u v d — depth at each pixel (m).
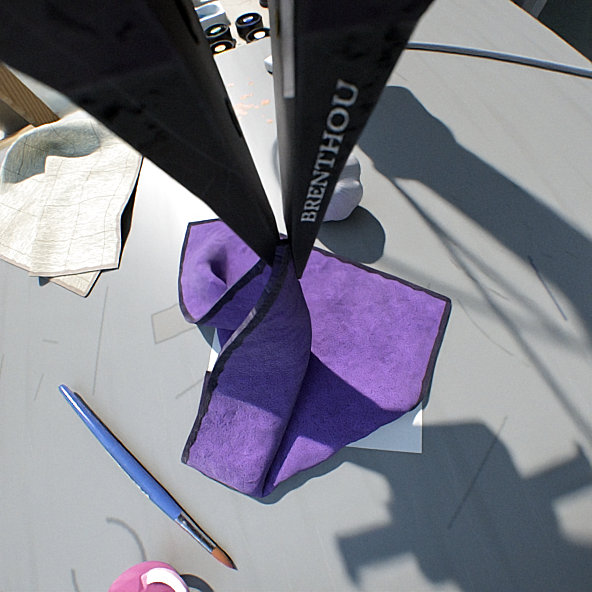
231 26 0.347
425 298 0.152
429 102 0.205
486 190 0.174
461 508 0.121
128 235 0.194
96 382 0.161
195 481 0.137
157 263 0.183
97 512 0.137
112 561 0.128
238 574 0.122
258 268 0.098
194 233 0.184
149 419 0.150
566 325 0.141
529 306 0.147
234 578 0.121
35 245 0.191
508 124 0.190
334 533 0.124
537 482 0.120
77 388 0.161
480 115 0.196
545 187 0.170
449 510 0.121
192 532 0.125
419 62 0.223
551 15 1.342
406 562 0.116
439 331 0.146
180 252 0.183
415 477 0.128
